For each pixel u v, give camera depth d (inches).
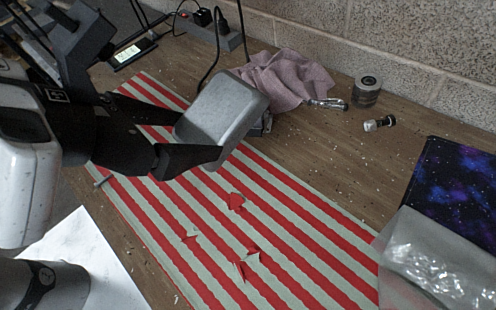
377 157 17.92
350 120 20.06
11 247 5.26
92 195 20.03
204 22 28.30
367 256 14.55
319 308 13.55
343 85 22.26
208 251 16.14
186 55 28.64
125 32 37.16
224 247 16.12
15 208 4.79
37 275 19.27
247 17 27.49
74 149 7.18
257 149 19.95
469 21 14.54
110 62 29.56
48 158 4.76
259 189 17.97
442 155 17.13
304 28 23.22
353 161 18.05
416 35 17.00
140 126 23.43
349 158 18.23
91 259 24.74
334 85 22.44
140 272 16.13
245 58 26.62
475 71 16.05
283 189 17.68
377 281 13.81
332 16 20.36
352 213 16.06
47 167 4.81
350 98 21.32
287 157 19.10
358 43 20.53
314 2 20.62
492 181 15.68
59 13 5.89
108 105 9.11
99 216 18.87
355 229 15.47
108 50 7.20
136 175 8.13
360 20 18.97
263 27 26.83
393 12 17.01
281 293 14.22
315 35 22.83
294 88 21.14
